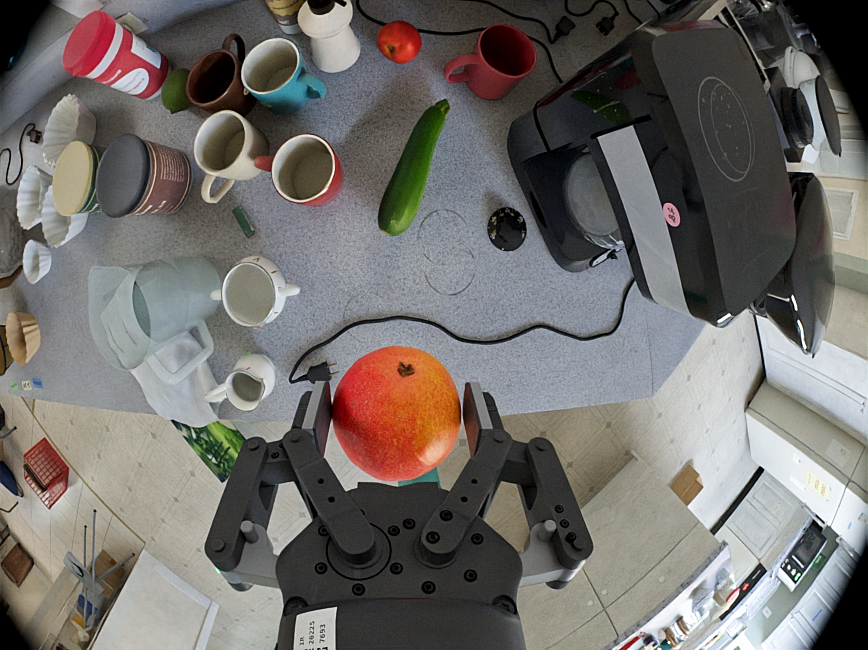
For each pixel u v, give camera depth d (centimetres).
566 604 141.6
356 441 16.7
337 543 9.5
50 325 44.9
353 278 50.3
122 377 50.2
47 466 134.8
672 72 15.3
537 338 55.5
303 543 10.0
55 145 31.6
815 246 21.9
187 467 157.0
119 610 120.7
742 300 20.6
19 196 31.4
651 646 108.2
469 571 9.5
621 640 102.4
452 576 9.4
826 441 106.0
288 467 13.8
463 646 5.7
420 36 37.7
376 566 9.6
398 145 45.7
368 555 9.4
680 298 25.2
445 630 6.0
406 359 18.4
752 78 15.0
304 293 50.2
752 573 158.9
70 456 148.9
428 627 6.0
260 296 48.8
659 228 23.8
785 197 18.4
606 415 171.1
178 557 176.6
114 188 30.3
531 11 40.2
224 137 39.9
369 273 50.3
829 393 103.6
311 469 12.1
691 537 112.7
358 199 47.3
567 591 147.4
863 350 67.2
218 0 32.7
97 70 22.2
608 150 25.0
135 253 44.8
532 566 10.1
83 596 147.0
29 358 41.5
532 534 11.3
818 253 22.1
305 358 52.8
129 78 28.8
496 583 9.1
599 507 171.6
